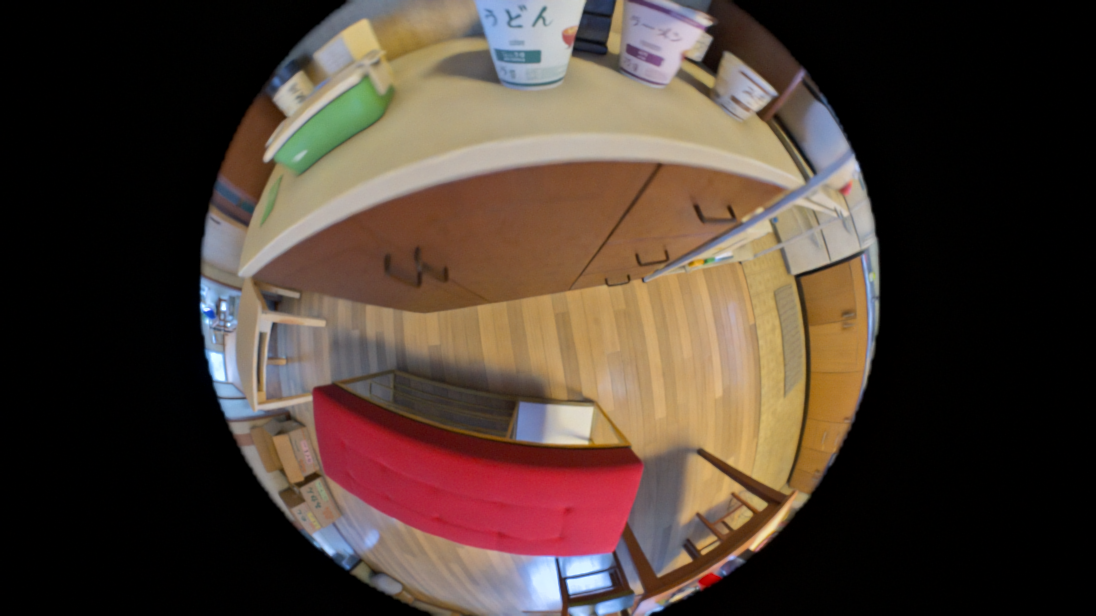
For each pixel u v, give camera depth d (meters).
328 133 0.112
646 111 0.136
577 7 0.064
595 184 0.193
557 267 0.474
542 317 0.938
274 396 0.744
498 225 0.244
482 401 0.853
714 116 0.146
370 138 0.133
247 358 0.350
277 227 0.116
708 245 0.504
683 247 0.467
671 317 0.934
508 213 0.222
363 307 0.943
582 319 0.936
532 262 0.409
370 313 0.936
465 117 0.131
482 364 0.891
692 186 0.200
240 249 0.325
